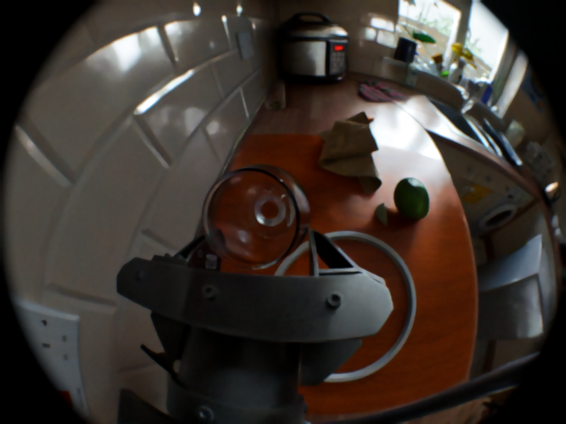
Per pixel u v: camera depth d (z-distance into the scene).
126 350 0.096
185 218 0.244
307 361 0.051
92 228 0.087
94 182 0.085
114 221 0.115
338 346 0.055
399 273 0.218
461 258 0.205
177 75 0.151
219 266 0.120
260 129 0.413
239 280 0.050
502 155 0.355
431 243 0.231
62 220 0.052
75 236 0.066
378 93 0.514
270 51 0.465
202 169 0.274
